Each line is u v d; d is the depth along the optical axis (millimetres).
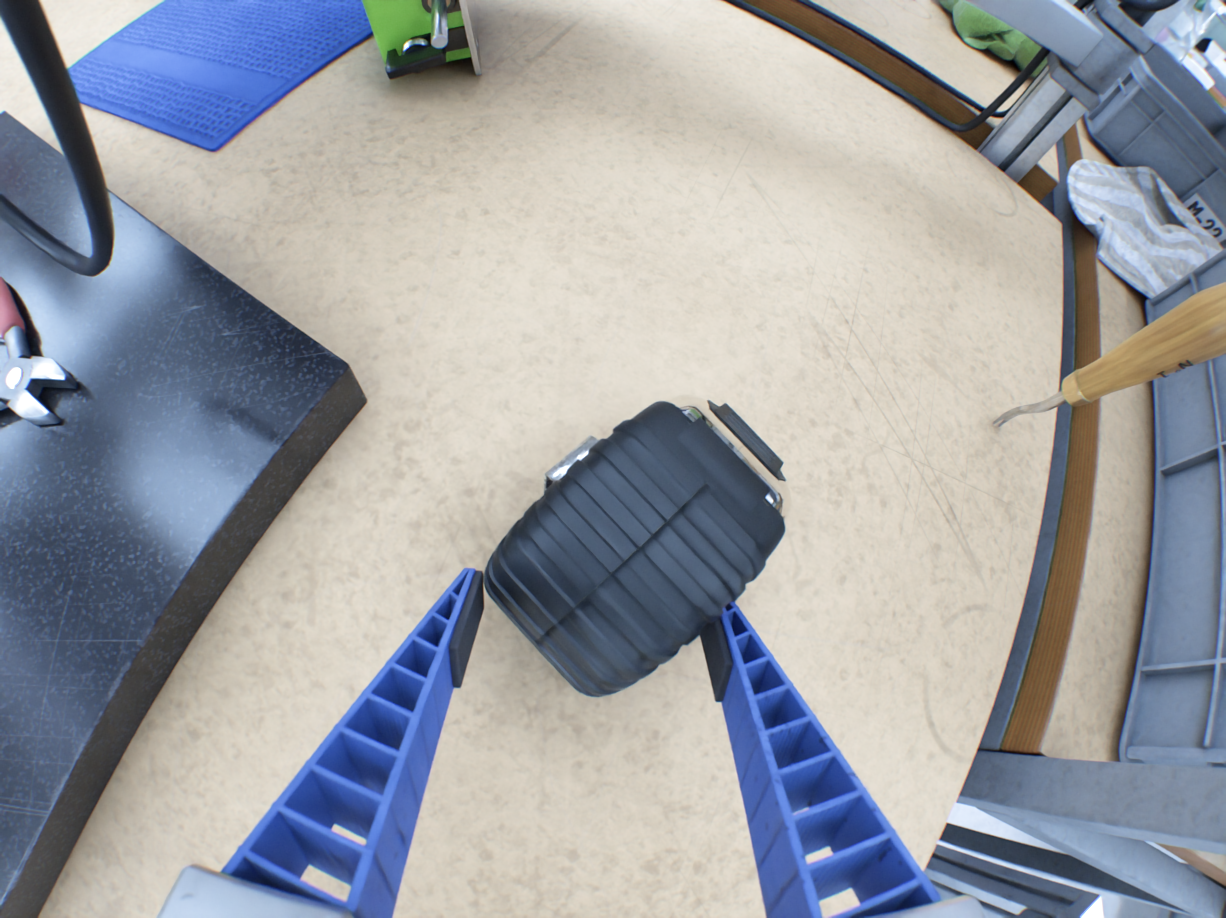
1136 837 132
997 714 239
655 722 180
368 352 206
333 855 68
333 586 177
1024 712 221
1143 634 218
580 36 301
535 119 264
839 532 214
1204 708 161
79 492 140
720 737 182
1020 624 262
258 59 254
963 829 545
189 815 139
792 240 263
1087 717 206
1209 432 230
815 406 232
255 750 153
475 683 175
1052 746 199
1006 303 286
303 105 247
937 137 339
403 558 184
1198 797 108
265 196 223
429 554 186
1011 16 203
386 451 195
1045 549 274
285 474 171
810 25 398
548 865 158
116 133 225
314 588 175
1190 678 178
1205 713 159
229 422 158
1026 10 196
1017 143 333
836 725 189
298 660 166
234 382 163
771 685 113
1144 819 124
